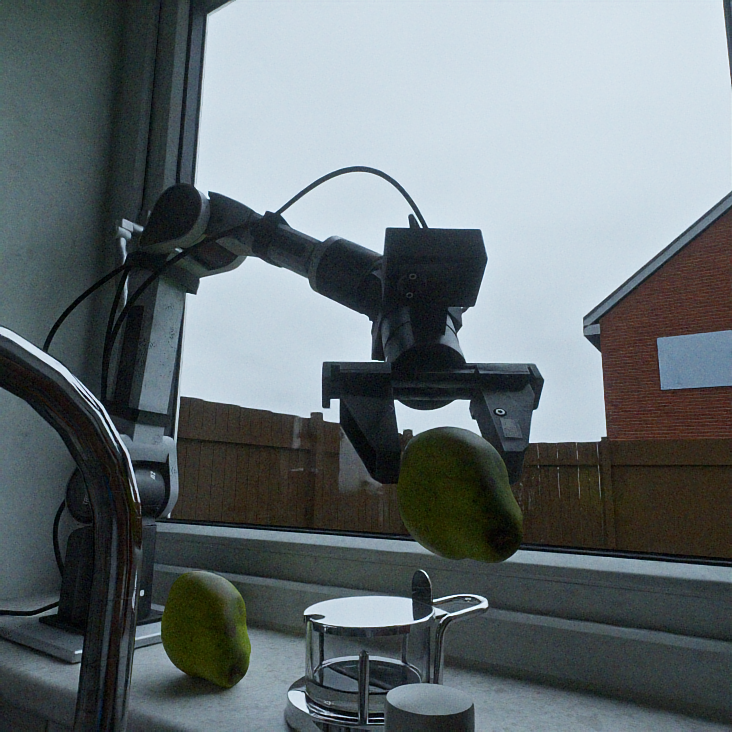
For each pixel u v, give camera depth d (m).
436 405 0.419
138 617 0.551
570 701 0.401
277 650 0.506
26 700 0.425
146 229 0.585
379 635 0.337
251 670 0.452
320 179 0.522
